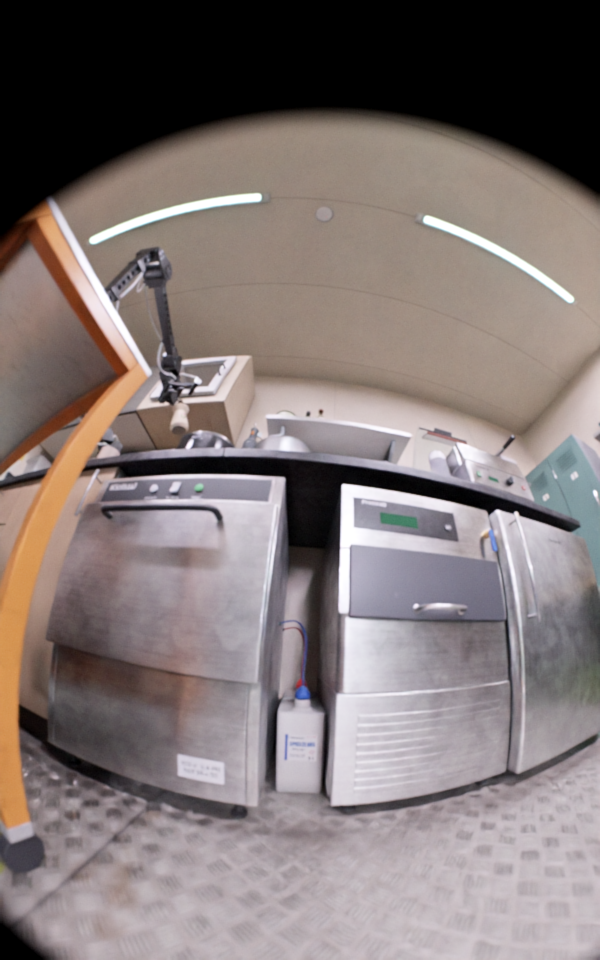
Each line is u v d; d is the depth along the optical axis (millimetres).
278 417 1118
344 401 1629
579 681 517
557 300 598
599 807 197
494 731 491
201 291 885
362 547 586
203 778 365
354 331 1275
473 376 1461
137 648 402
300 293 999
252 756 396
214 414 1103
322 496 801
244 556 487
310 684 1014
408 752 459
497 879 157
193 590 453
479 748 474
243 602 459
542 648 535
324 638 810
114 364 254
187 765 369
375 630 543
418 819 375
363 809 438
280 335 1312
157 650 407
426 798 460
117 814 254
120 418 1002
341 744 457
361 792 421
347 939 106
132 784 373
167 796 378
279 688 952
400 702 498
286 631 1073
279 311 1124
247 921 123
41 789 196
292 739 555
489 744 475
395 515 642
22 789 100
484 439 1742
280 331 1279
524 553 625
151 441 1227
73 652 394
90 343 213
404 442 1231
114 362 251
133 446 1236
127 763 344
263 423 1457
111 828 211
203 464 641
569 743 450
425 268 744
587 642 564
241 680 414
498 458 815
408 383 1664
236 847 275
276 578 628
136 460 588
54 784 233
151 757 360
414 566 588
